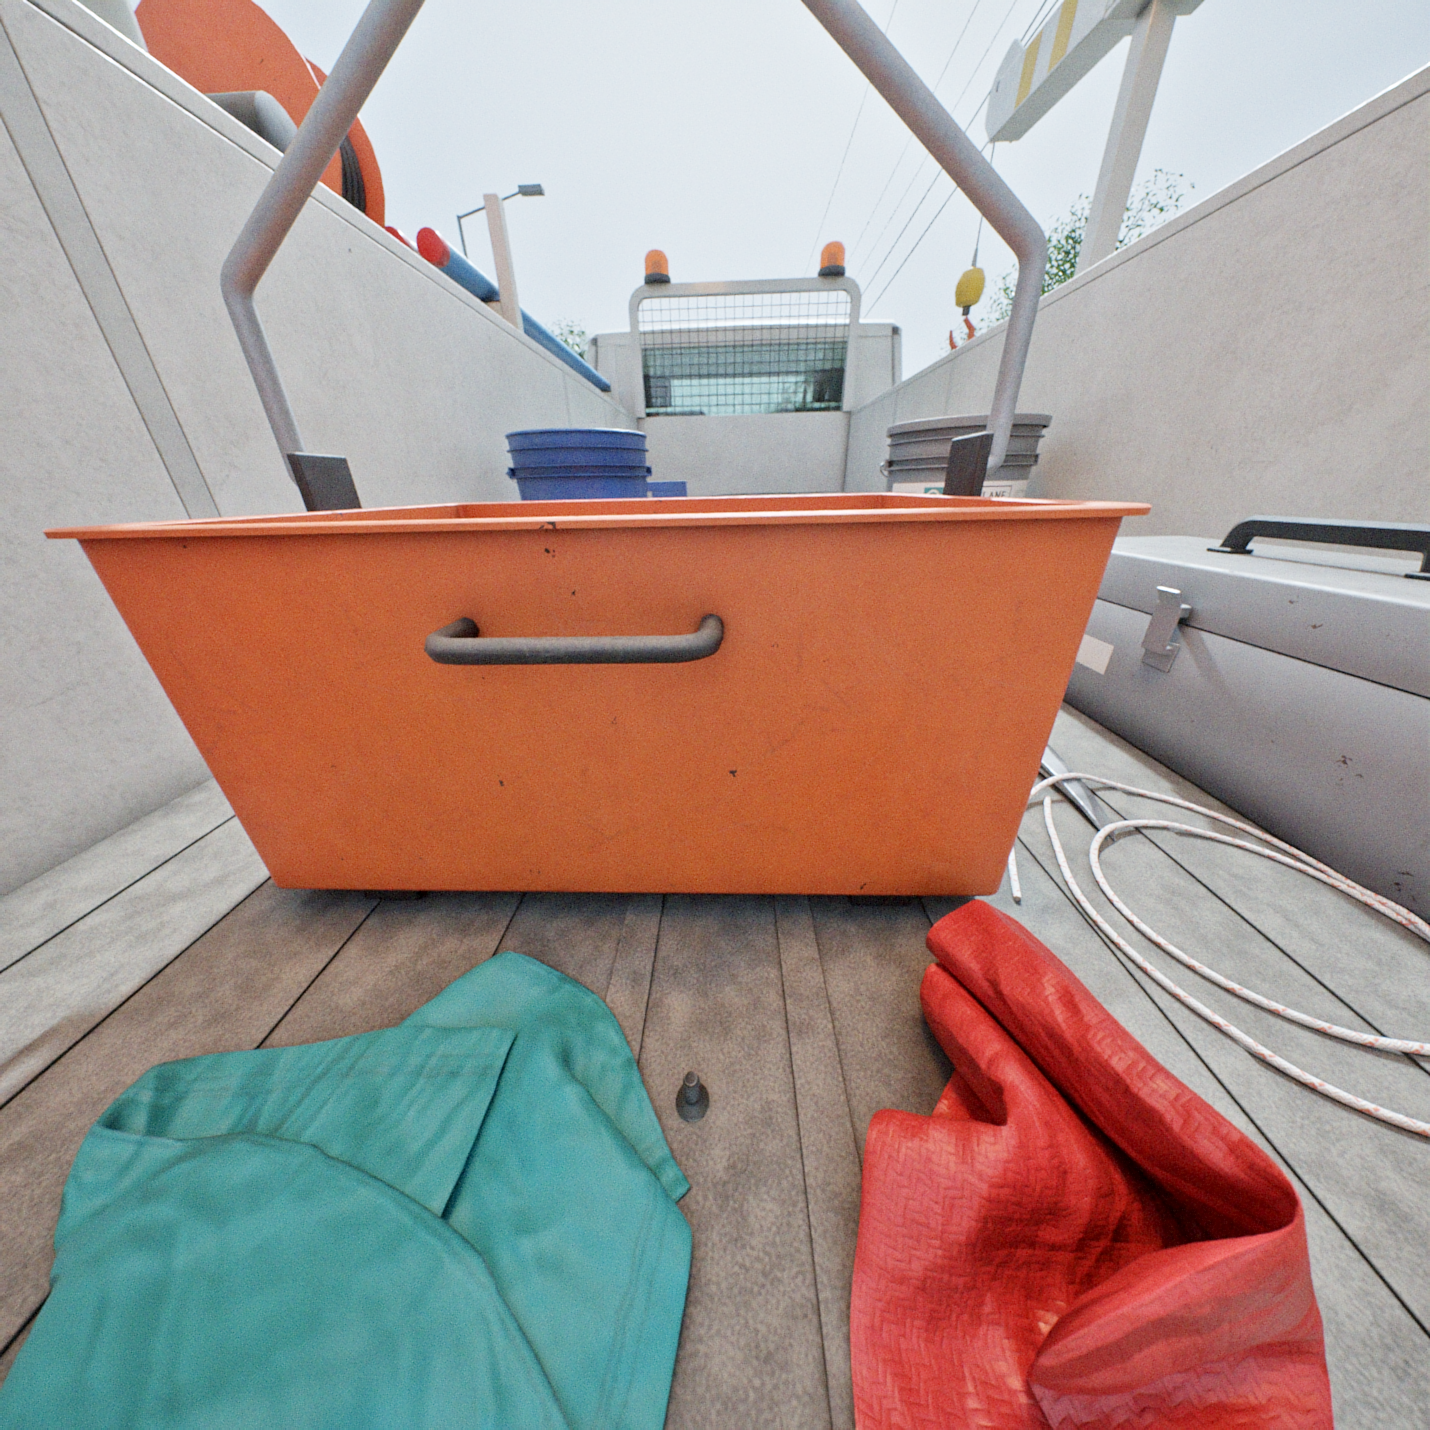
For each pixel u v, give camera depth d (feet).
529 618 0.725
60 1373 0.420
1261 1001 0.802
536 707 0.792
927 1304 0.496
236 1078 0.731
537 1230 0.550
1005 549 0.658
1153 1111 0.487
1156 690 1.500
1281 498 1.941
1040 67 4.496
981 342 4.223
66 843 1.205
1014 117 4.963
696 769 0.835
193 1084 0.718
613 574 0.692
